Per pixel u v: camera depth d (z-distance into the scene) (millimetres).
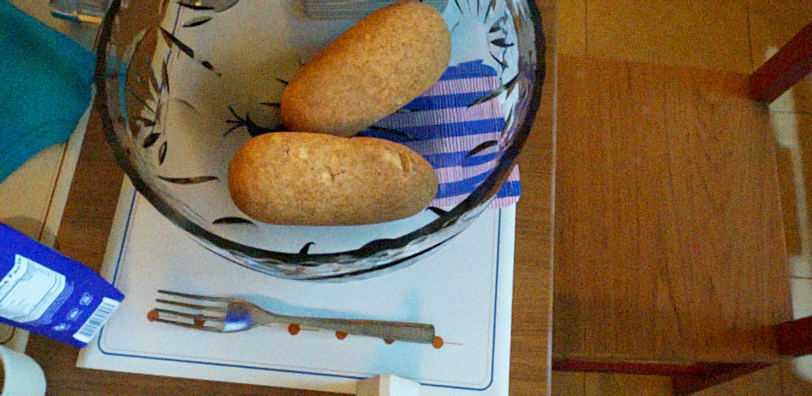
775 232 800
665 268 787
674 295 776
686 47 1408
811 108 1357
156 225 515
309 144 441
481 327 486
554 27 570
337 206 442
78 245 511
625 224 806
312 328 487
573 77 873
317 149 439
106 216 519
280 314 480
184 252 508
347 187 437
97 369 480
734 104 857
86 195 525
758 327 763
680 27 1425
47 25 560
